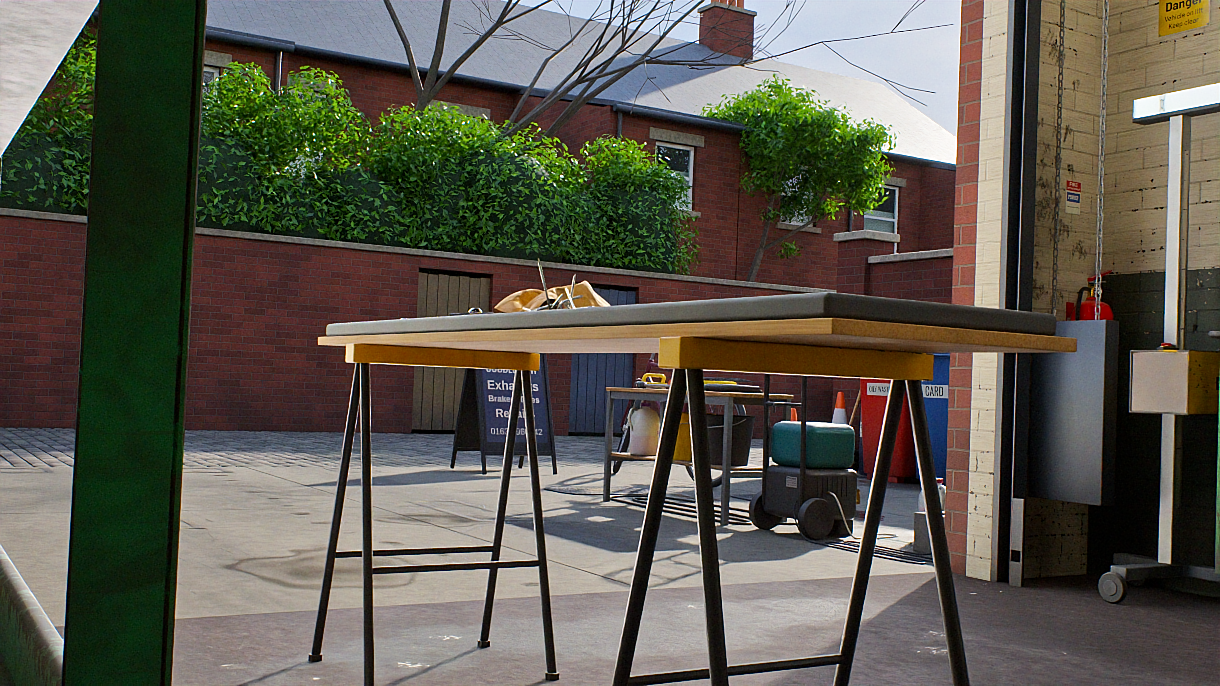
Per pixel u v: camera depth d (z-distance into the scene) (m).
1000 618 3.545
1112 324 4.066
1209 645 3.270
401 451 10.238
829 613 3.512
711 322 1.486
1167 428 4.056
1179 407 4.014
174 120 0.384
